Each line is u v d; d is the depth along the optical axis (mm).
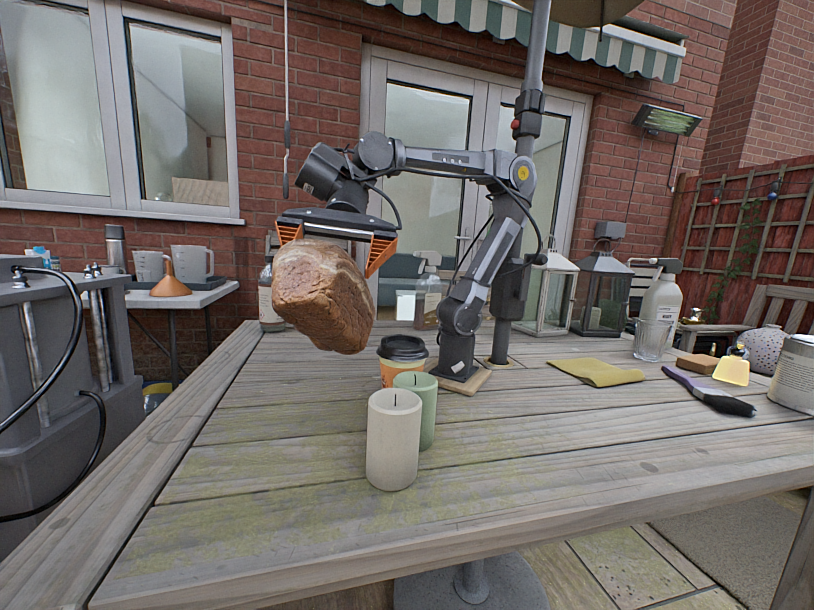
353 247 1967
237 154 1711
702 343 2135
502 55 1968
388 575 362
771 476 429
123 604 235
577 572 1041
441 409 536
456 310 598
